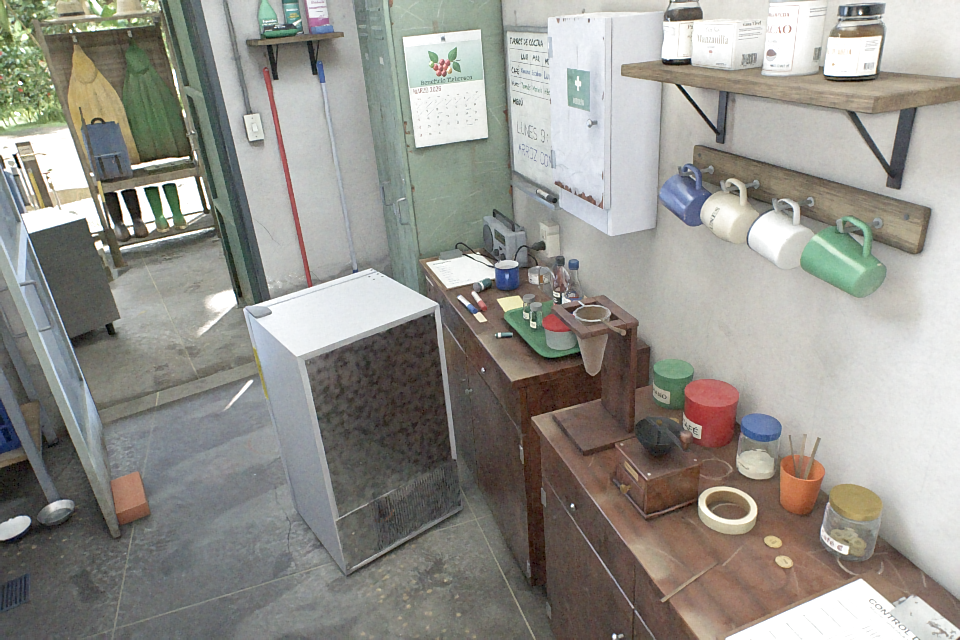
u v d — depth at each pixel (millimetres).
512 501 2055
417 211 2533
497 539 2344
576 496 1480
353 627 2059
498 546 2314
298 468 2287
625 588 1323
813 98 910
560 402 1805
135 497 2605
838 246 1043
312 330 2004
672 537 1228
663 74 1223
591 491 1356
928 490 1083
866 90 862
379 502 2212
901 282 1050
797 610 1063
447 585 2178
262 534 2456
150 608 2185
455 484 2406
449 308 2325
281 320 2086
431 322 2112
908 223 995
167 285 4839
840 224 1015
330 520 2155
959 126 912
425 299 2148
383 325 2005
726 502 1299
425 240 2590
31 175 5155
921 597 1073
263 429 3074
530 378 1739
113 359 3833
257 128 3098
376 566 2274
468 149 2504
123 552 2426
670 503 1283
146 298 4642
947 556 1075
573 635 1719
